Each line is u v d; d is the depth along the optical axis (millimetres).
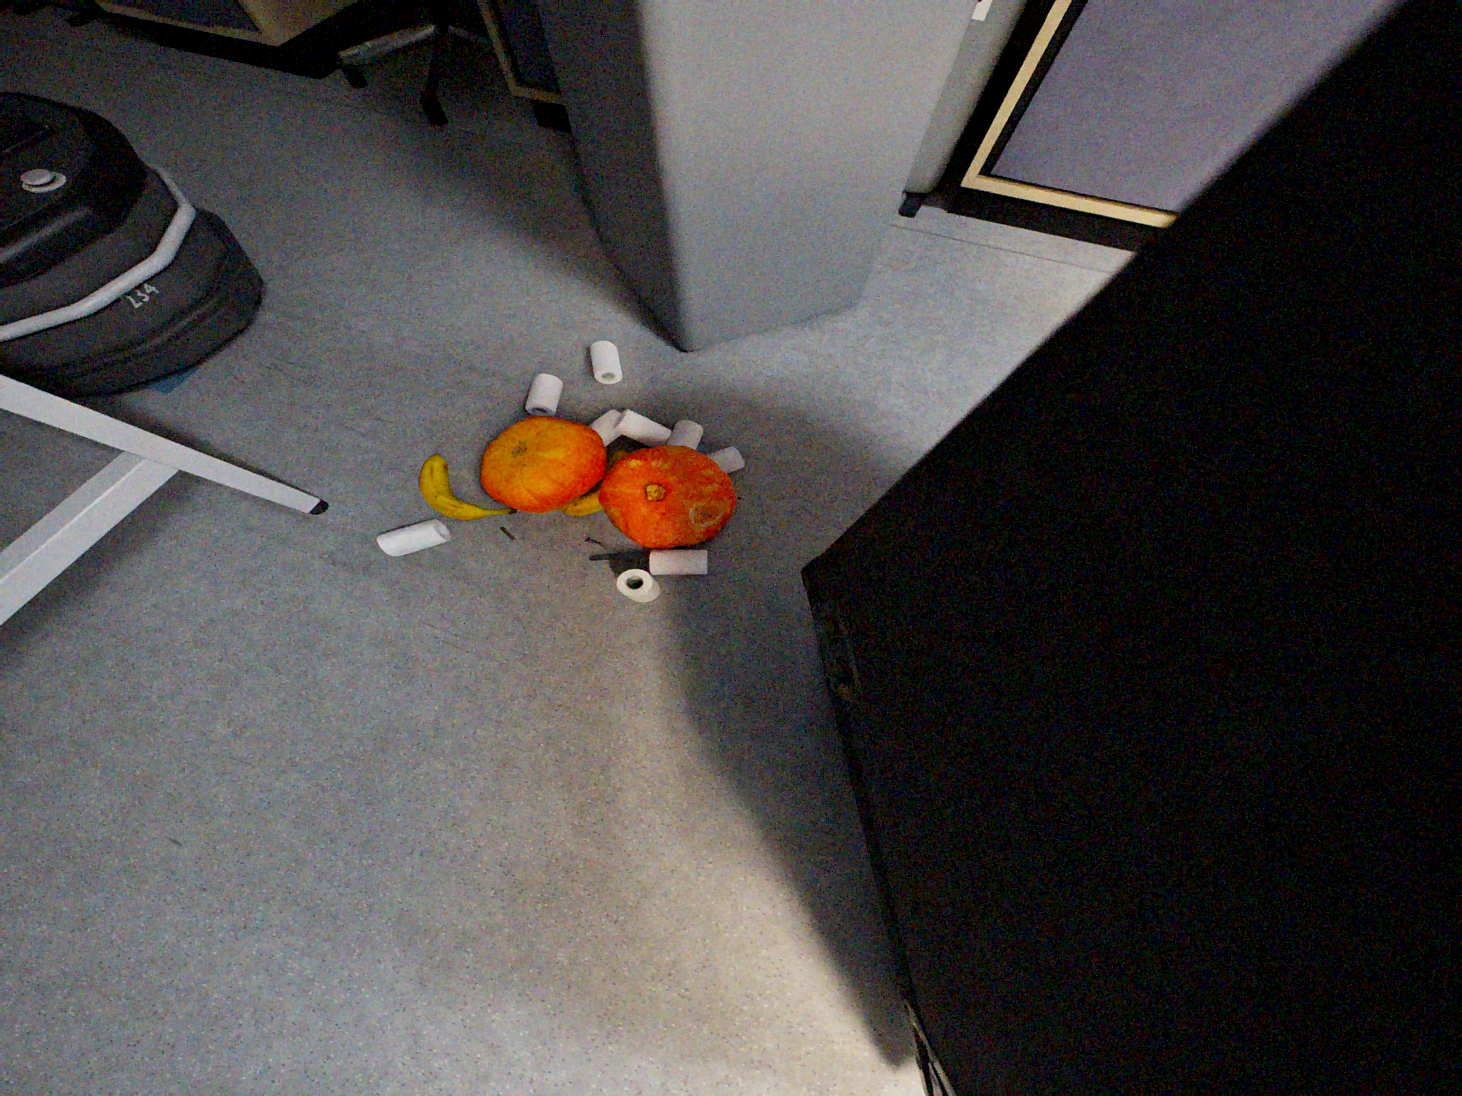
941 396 762
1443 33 64
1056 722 161
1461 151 64
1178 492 109
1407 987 83
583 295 848
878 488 698
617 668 599
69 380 682
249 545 664
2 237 537
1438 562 72
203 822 535
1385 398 75
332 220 926
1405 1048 84
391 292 851
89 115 630
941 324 821
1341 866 89
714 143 476
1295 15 555
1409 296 71
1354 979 90
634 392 766
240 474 559
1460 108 64
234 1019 470
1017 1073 224
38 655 606
